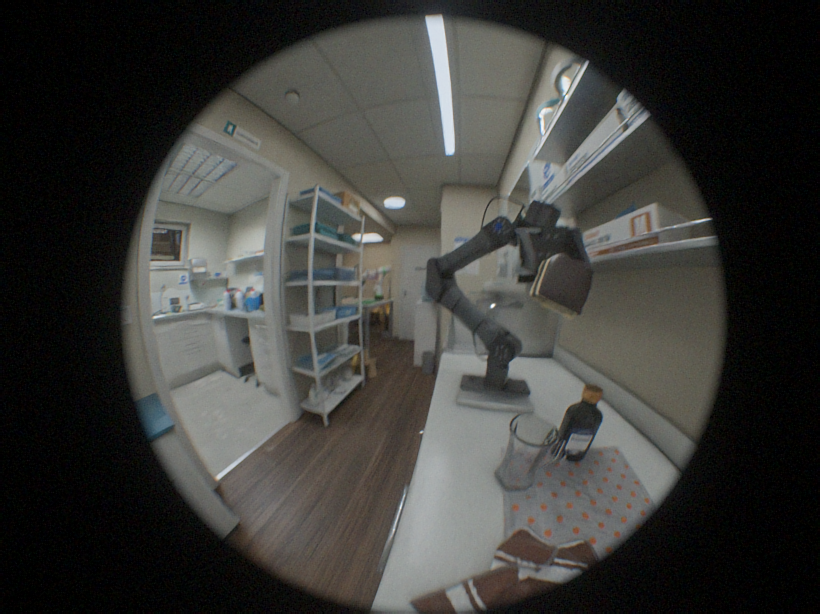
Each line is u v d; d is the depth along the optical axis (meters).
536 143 0.742
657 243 0.158
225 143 0.493
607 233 0.281
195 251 1.595
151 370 0.326
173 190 0.845
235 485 0.574
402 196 2.370
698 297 0.136
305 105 0.697
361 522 0.628
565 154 0.482
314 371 1.332
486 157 1.393
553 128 0.377
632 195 0.269
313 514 0.607
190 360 1.349
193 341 1.412
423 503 0.183
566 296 0.208
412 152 1.403
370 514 0.685
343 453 1.103
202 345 1.541
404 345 3.723
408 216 3.181
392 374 2.456
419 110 0.893
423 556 0.110
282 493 0.669
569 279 0.210
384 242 5.322
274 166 0.902
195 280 1.586
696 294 0.140
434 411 0.397
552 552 0.078
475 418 0.370
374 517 0.670
